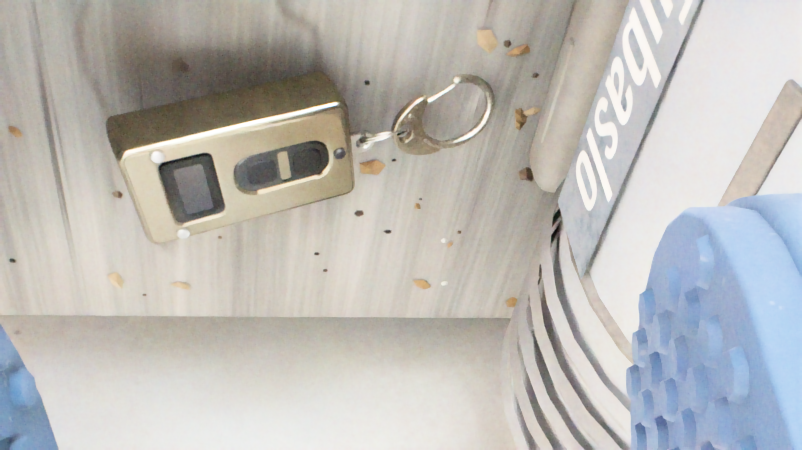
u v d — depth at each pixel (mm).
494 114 242
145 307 272
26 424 66
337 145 218
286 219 256
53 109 210
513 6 216
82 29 195
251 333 329
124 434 295
